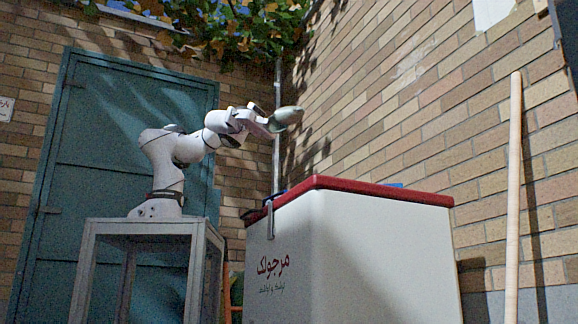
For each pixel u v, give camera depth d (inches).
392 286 43.01
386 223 45.07
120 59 113.19
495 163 52.80
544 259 45.34
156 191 62.67
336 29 99.16
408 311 42.87
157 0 101.14
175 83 118.17
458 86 60.72
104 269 97.52
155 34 119.64
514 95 49.64
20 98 100.60
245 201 115.29
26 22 106.42
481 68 57.17
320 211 42.46
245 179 117.26
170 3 119.72
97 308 94.65
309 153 102.50
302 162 105.56
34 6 108.44
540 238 45.99
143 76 115.24
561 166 45.00
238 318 79.99
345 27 95.08
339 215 43.04
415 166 66.30
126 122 109.67
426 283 44.77
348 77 90.30
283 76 127.57
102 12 114.47
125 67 113.16
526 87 50.51
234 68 126.84
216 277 66.46
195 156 67.19
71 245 96.33
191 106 118.23
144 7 102.21
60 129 102.02
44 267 92.96
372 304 41.49
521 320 46.52
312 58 109.37
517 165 45.71
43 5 109.45
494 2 56.71
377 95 79.07
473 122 57.07
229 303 67.16
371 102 80.57
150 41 118.36
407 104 70.51
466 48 60.26
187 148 66.23
